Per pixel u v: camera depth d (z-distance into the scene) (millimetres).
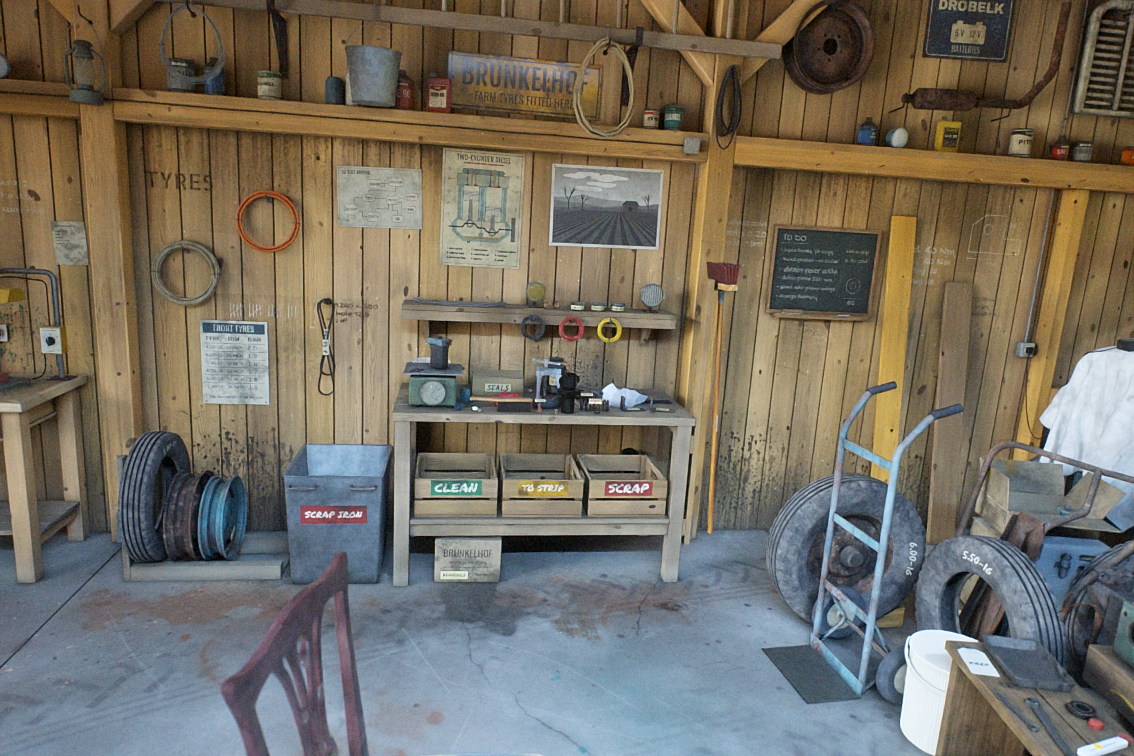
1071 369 4617
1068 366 4608
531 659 3065
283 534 4099
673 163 4010
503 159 3881
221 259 3796
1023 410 4607
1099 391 3531
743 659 3153
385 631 3208
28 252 3667
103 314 3642
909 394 4506
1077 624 2951
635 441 4317
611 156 3917
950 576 2980
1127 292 4558
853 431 4500
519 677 2940
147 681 2785
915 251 4309
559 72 3826
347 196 3813
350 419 4061
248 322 3872
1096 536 3171
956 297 4360
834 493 3112
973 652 2427
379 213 3851
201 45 3580
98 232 3562
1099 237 4453
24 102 3408
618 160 3967
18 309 3715
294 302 3891
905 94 3963
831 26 3882
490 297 4027
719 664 3106
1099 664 2403
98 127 3468
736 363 4302
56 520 3611
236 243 3790
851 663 3169
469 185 3883
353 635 3164
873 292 4310
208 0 3381
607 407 3686
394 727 2613
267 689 2779
